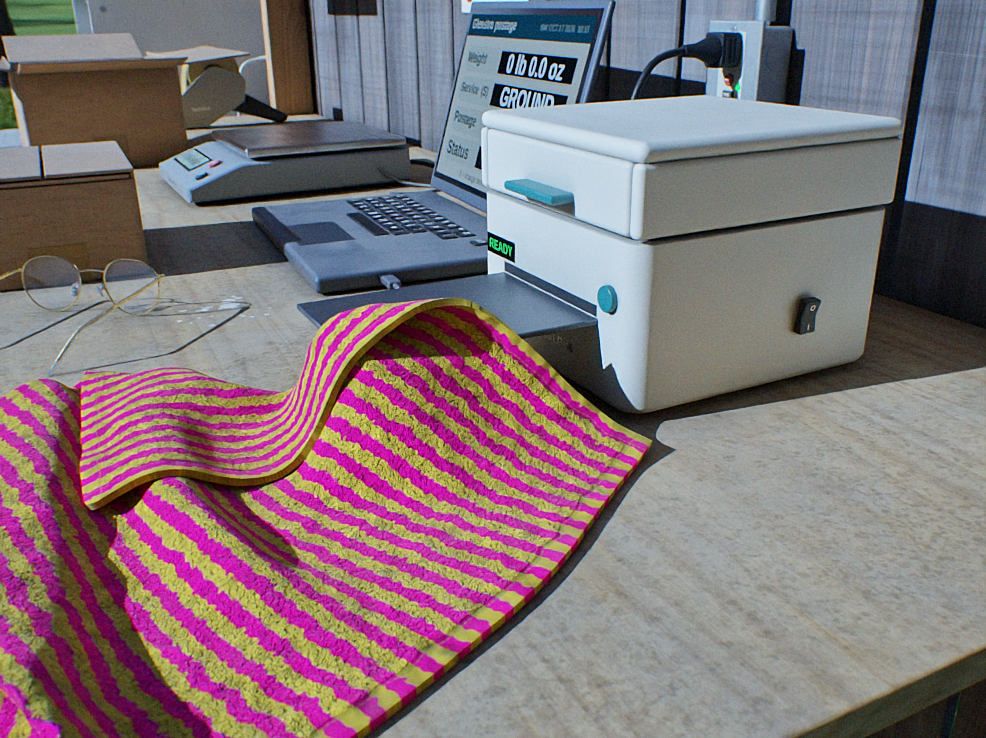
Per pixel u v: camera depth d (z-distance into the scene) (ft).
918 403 1.850
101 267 2.750
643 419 1.796
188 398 1.720
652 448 1.679
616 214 1.660
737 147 1.652
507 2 3.229
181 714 1.041
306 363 1.687
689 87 3.105
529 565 1.309
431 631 1.174
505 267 2.089
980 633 1.181
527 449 1.580
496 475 1.517
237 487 1.531
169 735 1.008
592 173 1.705
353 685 1.085
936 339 2.193
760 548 1.370
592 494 1.495
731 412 1.821
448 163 3.545
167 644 1.157
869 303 1.963
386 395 1.540
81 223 2.685
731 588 1.278
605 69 3.529
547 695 1.085
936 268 2.378
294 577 1.252
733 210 1.696
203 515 1.343
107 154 2.943
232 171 3.749
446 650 1.141
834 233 1.839
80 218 2.679
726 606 1.240
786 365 1.902
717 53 2.612
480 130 3.311
